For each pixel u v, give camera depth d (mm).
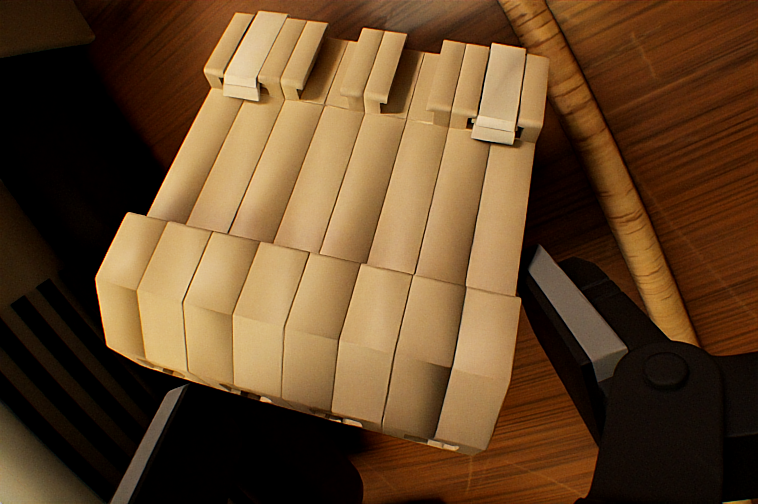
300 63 91
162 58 140
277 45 93
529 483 198
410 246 80
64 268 110
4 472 85
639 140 123
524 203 83
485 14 116
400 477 213
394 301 70
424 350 67
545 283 76
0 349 90
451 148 88
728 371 51
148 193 166
